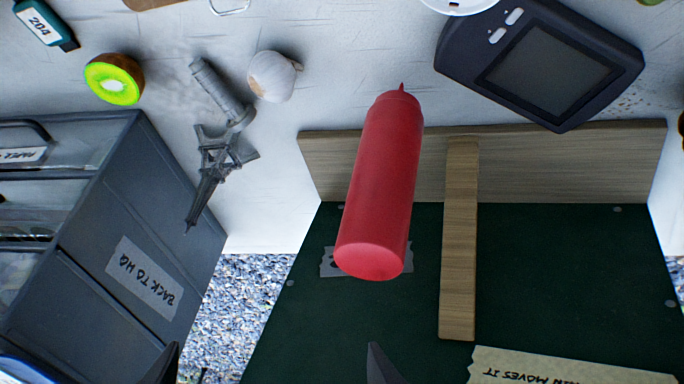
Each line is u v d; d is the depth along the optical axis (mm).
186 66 566
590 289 497
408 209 421
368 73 530
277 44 523
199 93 592
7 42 586
